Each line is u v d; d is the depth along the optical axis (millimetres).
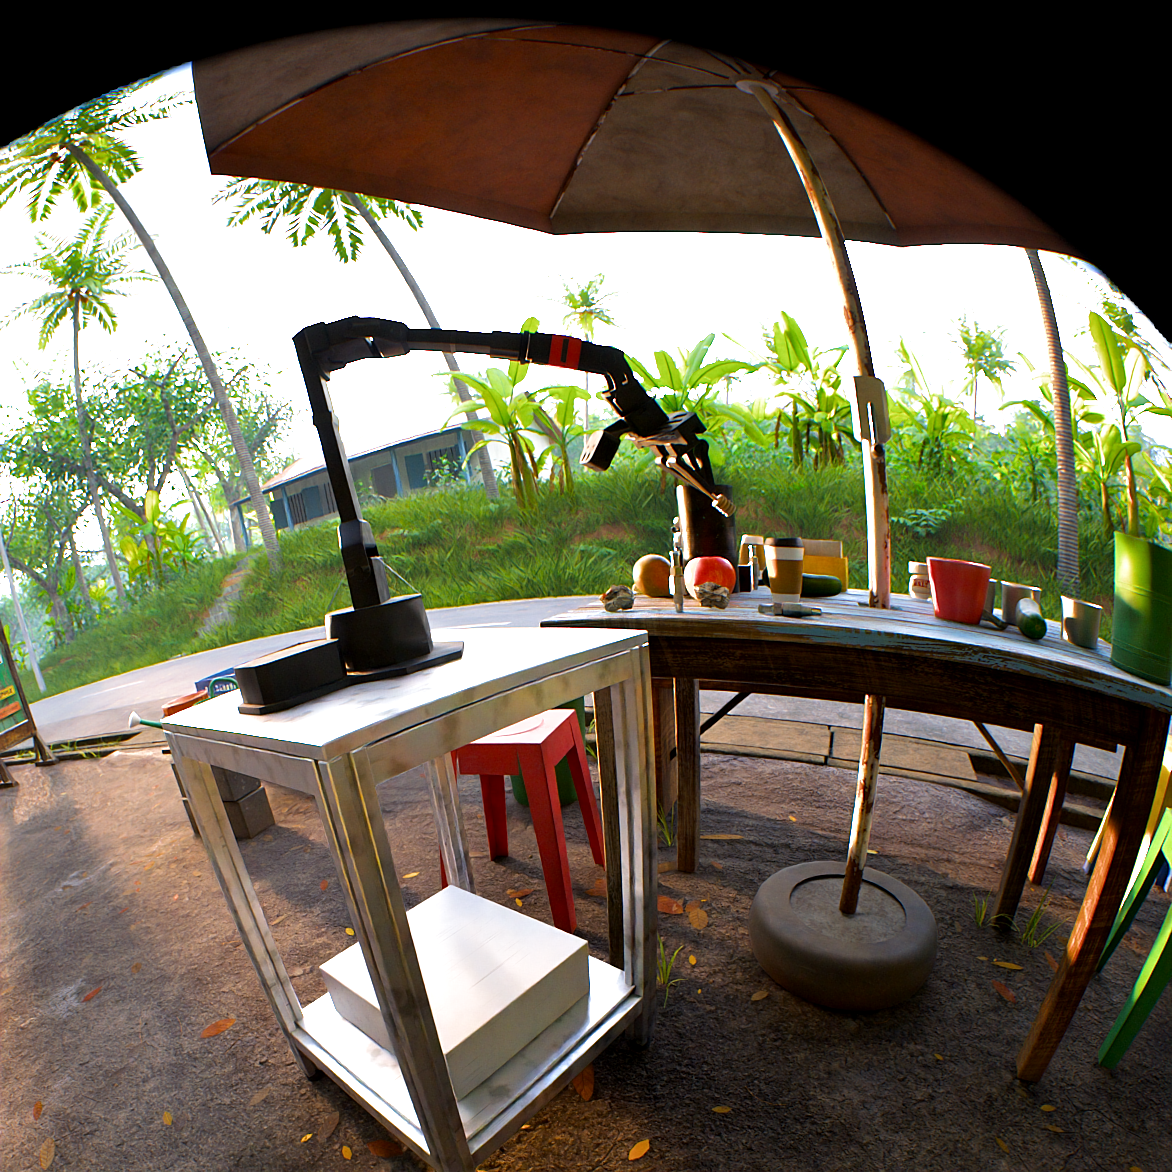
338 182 668
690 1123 951
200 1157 1043
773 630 682
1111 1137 664
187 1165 1030
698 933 1355
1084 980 679
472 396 49995
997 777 1793
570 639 717
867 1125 862
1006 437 49700
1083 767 1644
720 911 1408
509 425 8739
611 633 724
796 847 1591
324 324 467
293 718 583
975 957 1103
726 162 624
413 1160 987
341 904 1721
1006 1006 971
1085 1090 757
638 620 772
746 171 640
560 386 8140
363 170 669
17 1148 1097
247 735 579
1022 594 655
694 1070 1041
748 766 2009
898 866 1435
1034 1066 799
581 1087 1056
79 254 9651
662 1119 970
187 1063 1265
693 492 830
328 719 546
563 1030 971
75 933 1893
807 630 658
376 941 585
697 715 1343
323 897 1772
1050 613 4682
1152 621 392
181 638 14647
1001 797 1584
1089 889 645
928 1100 863
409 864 1850
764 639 697
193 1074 1234
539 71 337
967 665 603
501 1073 918
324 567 11788
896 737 2022
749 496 7937
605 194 876
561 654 637
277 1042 1282
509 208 930
